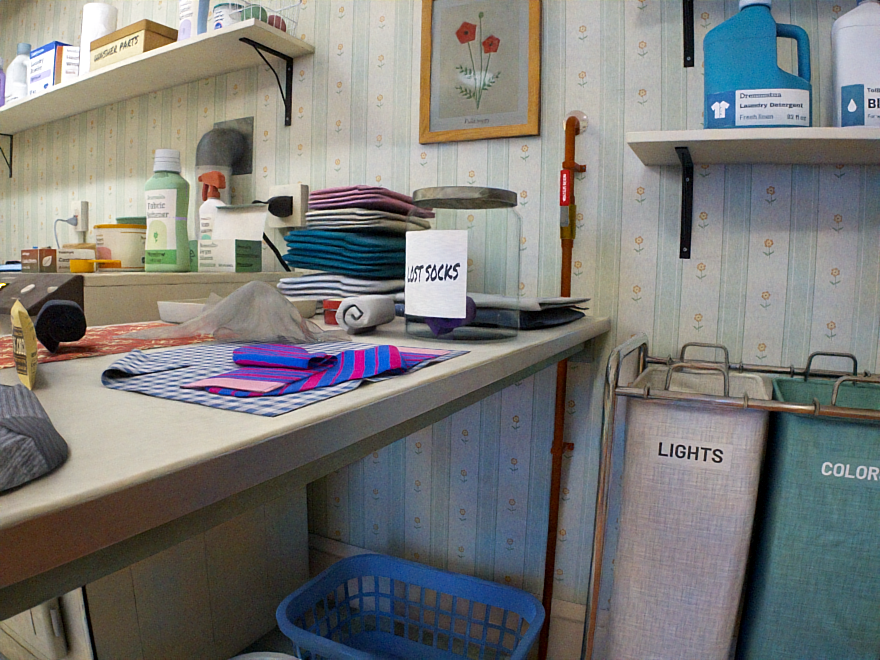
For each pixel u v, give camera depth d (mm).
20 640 1154
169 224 1184
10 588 243
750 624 873
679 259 1188
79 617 993
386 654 1427
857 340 1042
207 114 1761
